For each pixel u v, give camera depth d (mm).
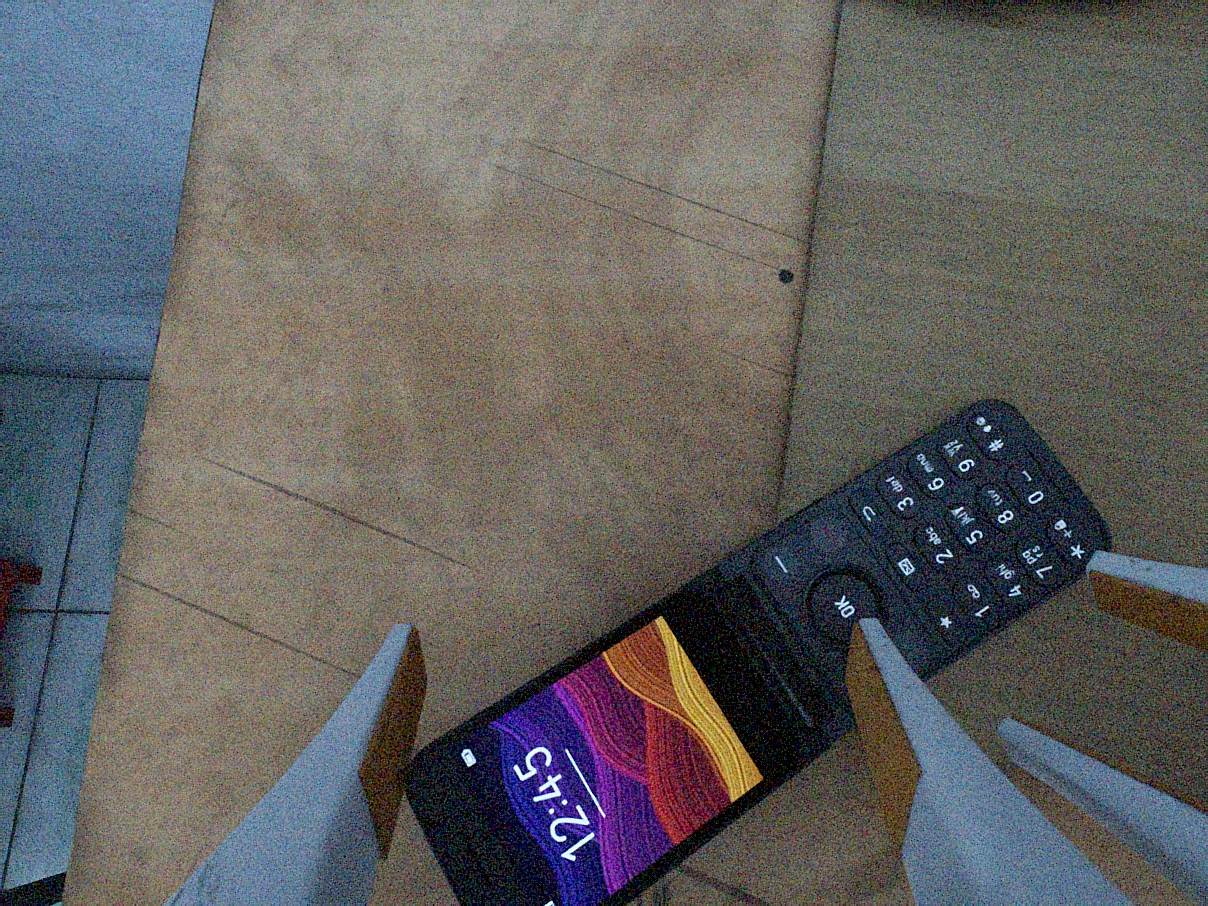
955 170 205
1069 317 196
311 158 212
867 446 189
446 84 216
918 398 192
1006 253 200
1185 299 197
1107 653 178
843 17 215
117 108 529
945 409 191
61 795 954
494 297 203
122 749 180
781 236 206
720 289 202
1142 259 199
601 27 220
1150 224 201
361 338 200
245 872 114
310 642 184
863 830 174
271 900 110
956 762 128
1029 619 180
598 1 222
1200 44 212
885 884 172
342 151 212
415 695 162
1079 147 206
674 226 206
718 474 192
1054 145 206
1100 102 209
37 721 973
